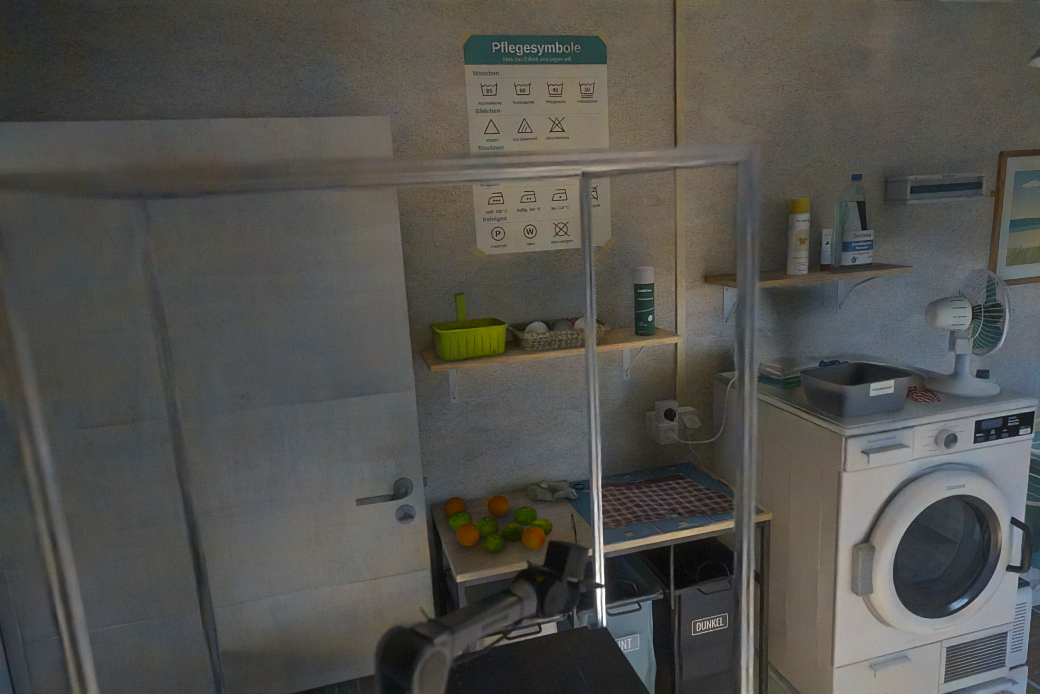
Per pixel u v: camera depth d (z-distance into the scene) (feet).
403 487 6.022
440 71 6.132
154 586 5.739
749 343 2.978
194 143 5.183
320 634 6.175
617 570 7.126
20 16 5.237
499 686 4.739
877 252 7.799
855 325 7.906
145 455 5.524
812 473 5.918
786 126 7.184
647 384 7.305
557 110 6.478
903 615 5.829
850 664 5.996
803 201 6.775
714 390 7.315
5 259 2.208
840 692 6.012
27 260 5.070
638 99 6.686
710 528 6.152
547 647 5.115
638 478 7.188
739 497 3.148
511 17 6.214
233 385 5.583
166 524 5.666
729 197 7.157
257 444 5.720
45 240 5.072
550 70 6.395
